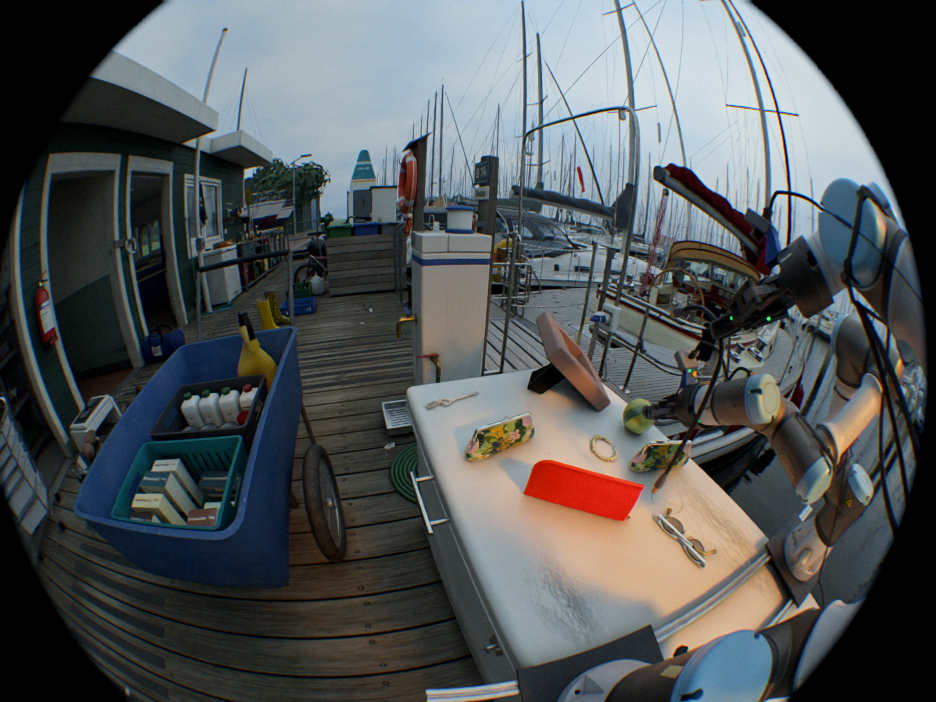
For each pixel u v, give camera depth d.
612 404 0.701
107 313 1.460
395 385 1.853
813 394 3.660
